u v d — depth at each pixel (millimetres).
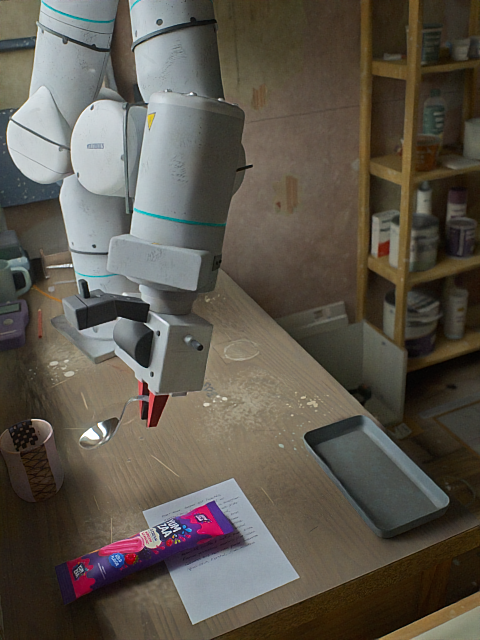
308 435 865
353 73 1994
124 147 629
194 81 729
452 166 1961
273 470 832
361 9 1902
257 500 785
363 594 689
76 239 1085
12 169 1620
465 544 728
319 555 703
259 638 649
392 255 2156
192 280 596
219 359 1090
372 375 2244
